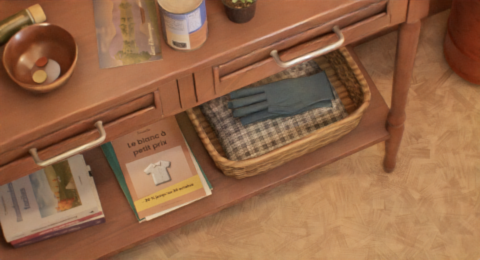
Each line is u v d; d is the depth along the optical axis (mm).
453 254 2656
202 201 2532
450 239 2675
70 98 1960
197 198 2525
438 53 2919
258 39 2002
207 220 2725
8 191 2484
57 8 2051
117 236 2500
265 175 2556
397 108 2502
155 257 2686
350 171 2771
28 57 1985
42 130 1944
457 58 2830
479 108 2838
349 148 2579
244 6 1981
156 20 2027
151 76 1974
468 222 2693
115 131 2084
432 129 2816
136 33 2016
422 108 2845
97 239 2499
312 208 2729
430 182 2747
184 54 1992
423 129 2817
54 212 2455
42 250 2491
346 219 2711
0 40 1994
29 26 1962
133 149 2590
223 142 2566
